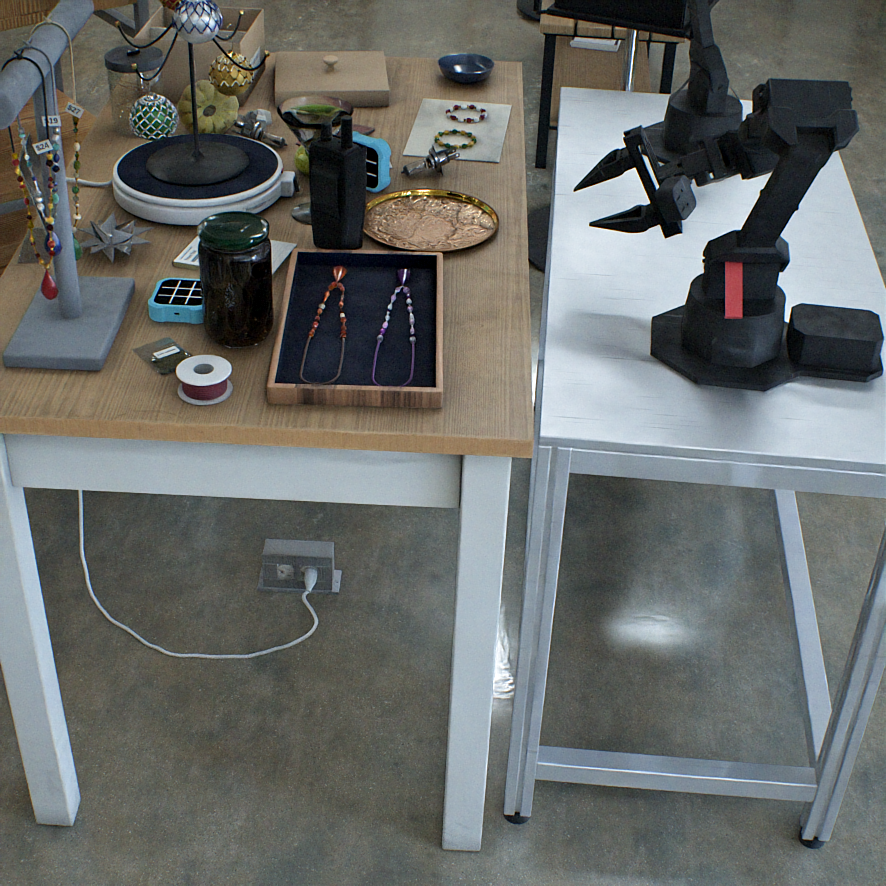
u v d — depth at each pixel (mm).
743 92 4533
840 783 1992
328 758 2206
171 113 1921
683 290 1988
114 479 1709
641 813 2133
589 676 2368
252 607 2483
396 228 2004
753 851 2077
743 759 2225
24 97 1453
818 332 1800
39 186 1896
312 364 1707
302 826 2095
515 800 2078
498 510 1689
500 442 1604
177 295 1797
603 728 2273
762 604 2526
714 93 2289
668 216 1773
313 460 1679
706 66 2266
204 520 2675
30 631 1841
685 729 2275
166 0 1958
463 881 2022
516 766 2033
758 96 1524
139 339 1751
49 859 2027
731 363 1811
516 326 1800
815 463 1675
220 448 1675
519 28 4960
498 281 1894
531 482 2570
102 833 2070
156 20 2419
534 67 4648
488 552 1728
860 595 2551
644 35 3663
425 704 2306
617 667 2387
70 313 1744
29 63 1489
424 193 2095
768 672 2386
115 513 2684
